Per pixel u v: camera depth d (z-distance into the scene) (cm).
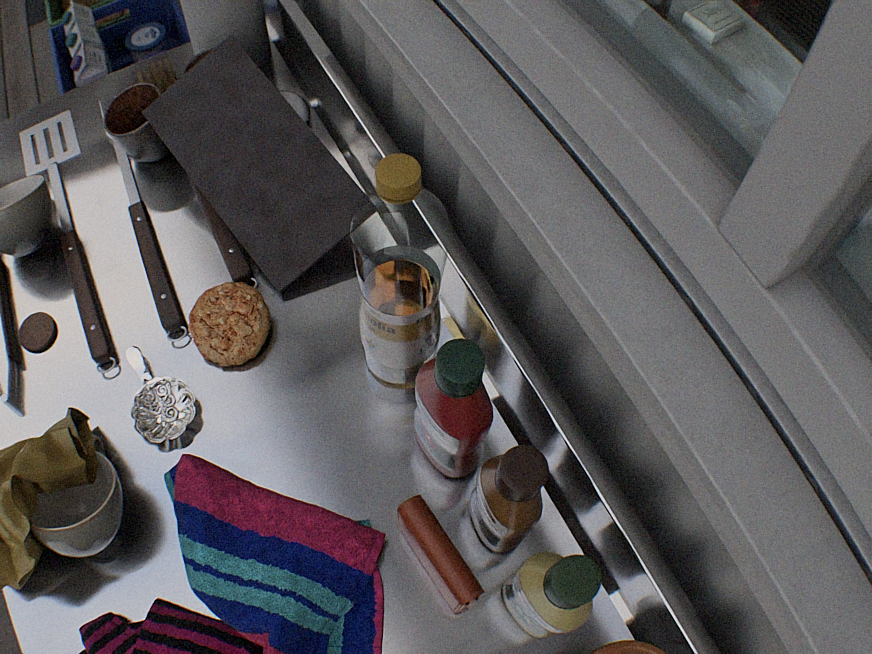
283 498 63.9
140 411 69.5
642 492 63.6
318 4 96.8
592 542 61.1
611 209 49.4
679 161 42.2
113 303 77.0
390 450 68.2
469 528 64.0
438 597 60.5
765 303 37.4
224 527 61.4
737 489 38.4
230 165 77.5
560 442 59.3
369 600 59.8
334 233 76.2
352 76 92.6
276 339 74.6
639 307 45.2
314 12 98.4
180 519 61.5
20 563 53.8
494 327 64.0
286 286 76.6
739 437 40.2
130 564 61.6
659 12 55.7
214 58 78.4
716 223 39.7
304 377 72.3
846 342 35.3
